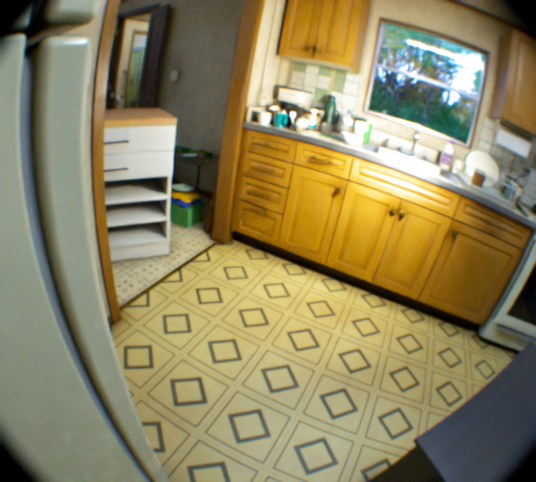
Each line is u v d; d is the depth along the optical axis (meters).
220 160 2.007
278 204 2.027
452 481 0.484
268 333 1.553
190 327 1.489
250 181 2.045
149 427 0.949
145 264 1.880
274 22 1.680
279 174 1.934
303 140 1.755
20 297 0.178
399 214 1.682
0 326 0.160
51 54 0.135
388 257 1.810
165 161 1.660
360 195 1.756
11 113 0.128
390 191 1.658
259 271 2.043
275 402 1.179
